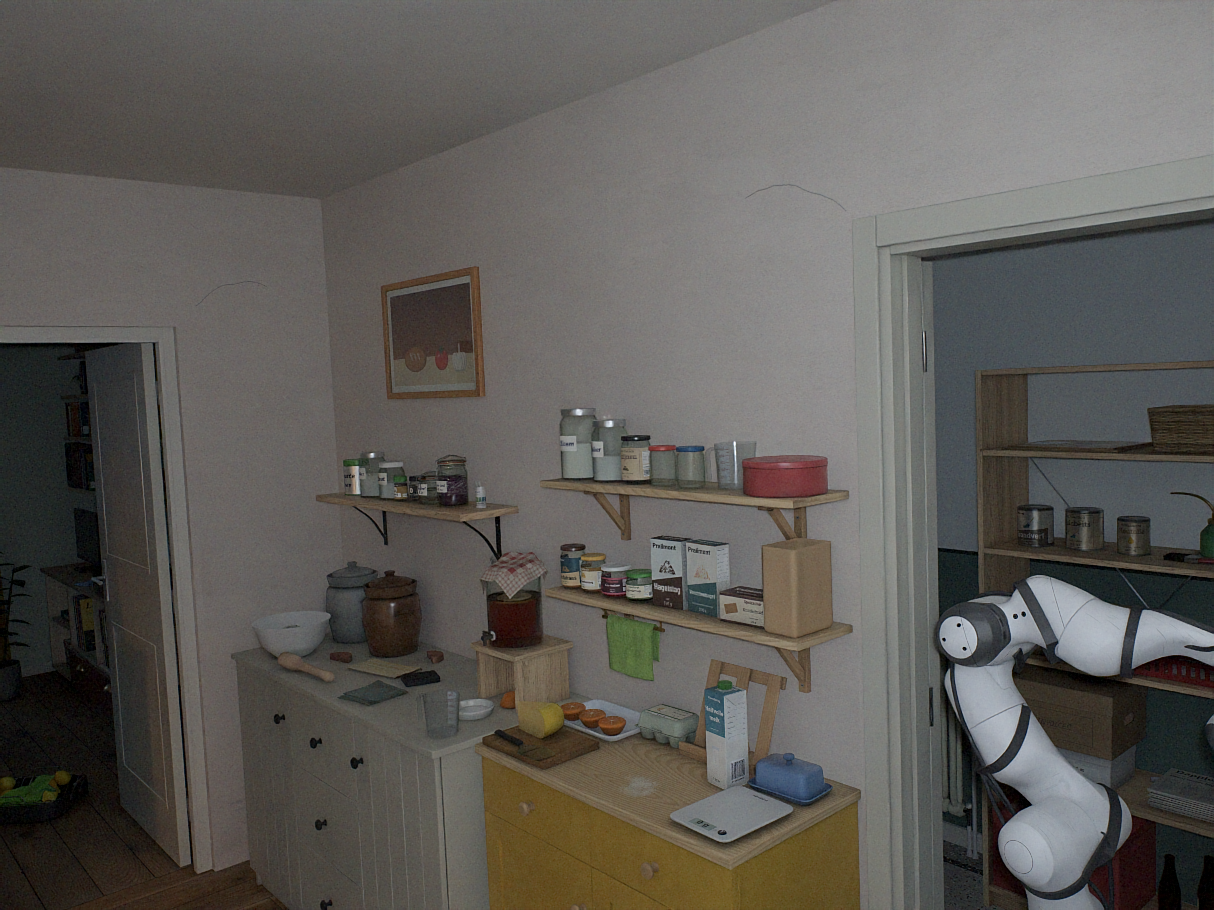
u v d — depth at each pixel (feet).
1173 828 10.264
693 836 6.495
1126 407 10.292
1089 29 5.574
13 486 21.238
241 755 12.423
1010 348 11.183
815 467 6.777
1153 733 10.340
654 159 8.255
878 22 6.575
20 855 12.906
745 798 6.911
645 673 8.083
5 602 19.578
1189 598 9.977
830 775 7.368
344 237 12.531
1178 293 9.837
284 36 7.044
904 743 6.920
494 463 10.389
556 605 9.765
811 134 7.049
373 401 12.290
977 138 6.120
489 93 8.614
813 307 7.153
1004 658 5.180
